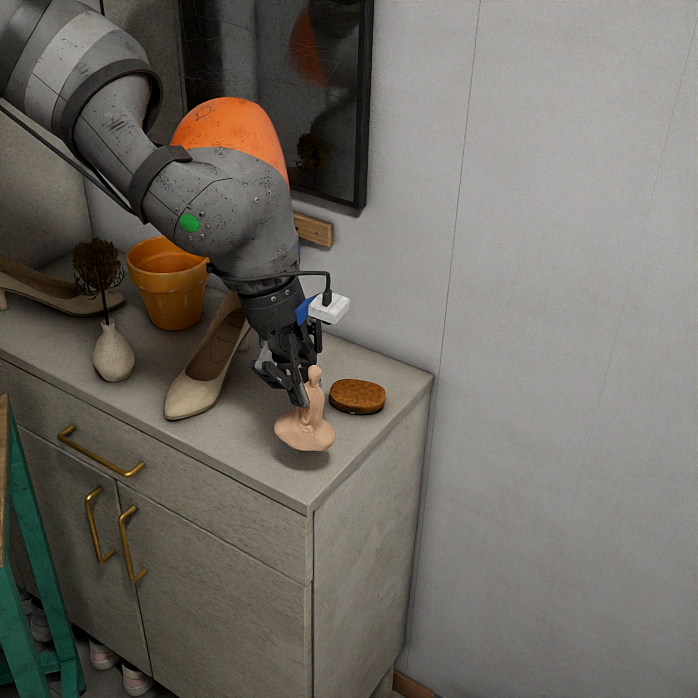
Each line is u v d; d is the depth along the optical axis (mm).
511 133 1072
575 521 1327
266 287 923
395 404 1277
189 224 830
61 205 1596
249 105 868
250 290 921
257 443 1194
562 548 1371
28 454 1519
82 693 1829
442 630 1665
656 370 1117
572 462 1273
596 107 994
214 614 1405
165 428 1216
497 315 1221
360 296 1357
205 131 844
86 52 823
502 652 1591
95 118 825
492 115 1074
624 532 1281
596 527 1308
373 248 1293
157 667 1656
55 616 1664
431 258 1239
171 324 1419
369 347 1401
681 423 1134
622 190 1025
